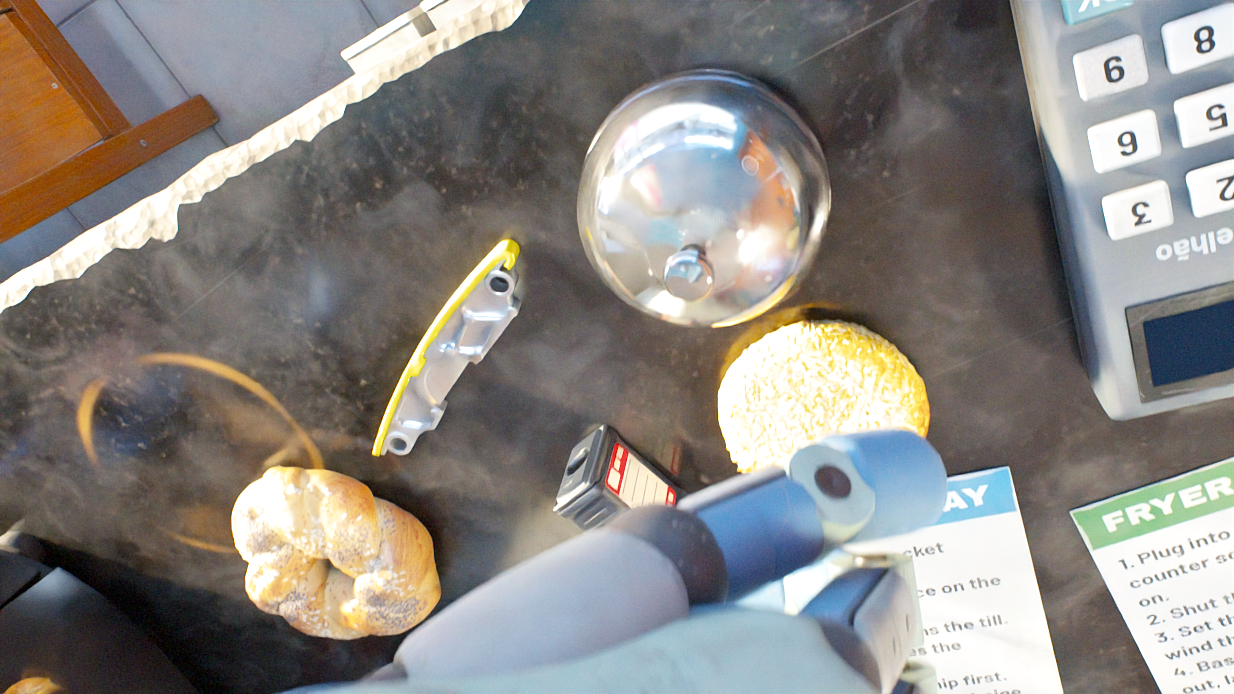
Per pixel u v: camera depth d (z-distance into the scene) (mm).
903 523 139
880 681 110
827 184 283
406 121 310
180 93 1374
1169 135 252
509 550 406
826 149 297
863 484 135
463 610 101
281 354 367
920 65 280
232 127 1391
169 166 1439
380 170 321
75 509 428
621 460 357
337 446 388
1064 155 260
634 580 106
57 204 1075
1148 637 383
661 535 116
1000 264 309
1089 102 252
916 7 272
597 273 300
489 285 328
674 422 359
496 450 378
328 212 332
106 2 1318
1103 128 250
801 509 128
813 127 293
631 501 345
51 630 399
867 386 323
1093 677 400
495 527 400
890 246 311
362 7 1274
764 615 109
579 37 289
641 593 105
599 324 341
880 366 319
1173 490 345
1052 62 250
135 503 421
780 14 278
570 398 360
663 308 283
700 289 249
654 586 107
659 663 96
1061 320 317
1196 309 270
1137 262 268
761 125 264
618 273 280
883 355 318
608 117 290
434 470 388
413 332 353
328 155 320
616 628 100
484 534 403
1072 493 352
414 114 308
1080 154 258
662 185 260
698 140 259
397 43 782
